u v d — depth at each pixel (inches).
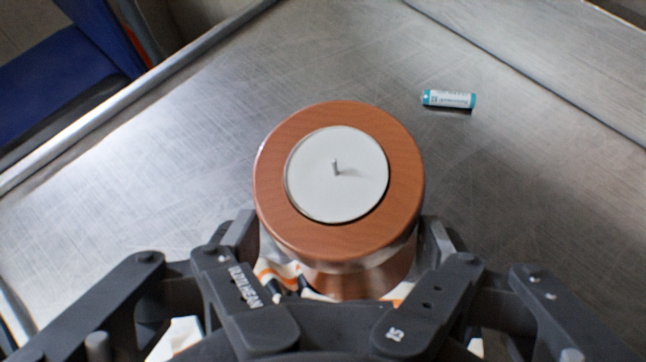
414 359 3.48
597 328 4.34
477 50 18.40
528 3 15.42
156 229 15.51
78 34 37.66
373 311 4.59
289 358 2.36
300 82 18.16
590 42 14.68
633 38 13.55
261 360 2.40
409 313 4.15
